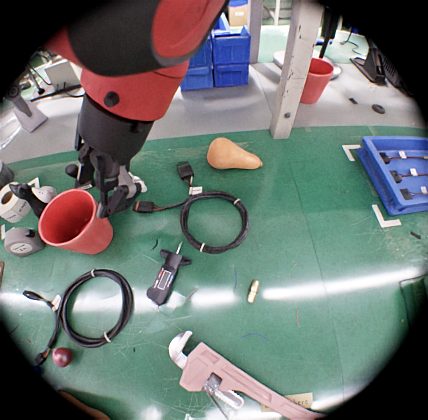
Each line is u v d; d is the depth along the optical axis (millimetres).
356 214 389
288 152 476
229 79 603
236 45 516
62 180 489
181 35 90
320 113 538
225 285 346
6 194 434
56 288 361
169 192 446
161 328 321
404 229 364
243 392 270
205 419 255
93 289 357
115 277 353
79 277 355
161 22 71
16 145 588
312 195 416
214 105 581
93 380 286
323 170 444
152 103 173
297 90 385
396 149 447
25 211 441
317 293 328
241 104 575
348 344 286
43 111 665
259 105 568
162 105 184
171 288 348
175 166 480
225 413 258
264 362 287
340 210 396
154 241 394
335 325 302
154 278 361
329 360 279
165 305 338
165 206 420
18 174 519
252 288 329
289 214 400
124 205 266
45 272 378
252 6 528
